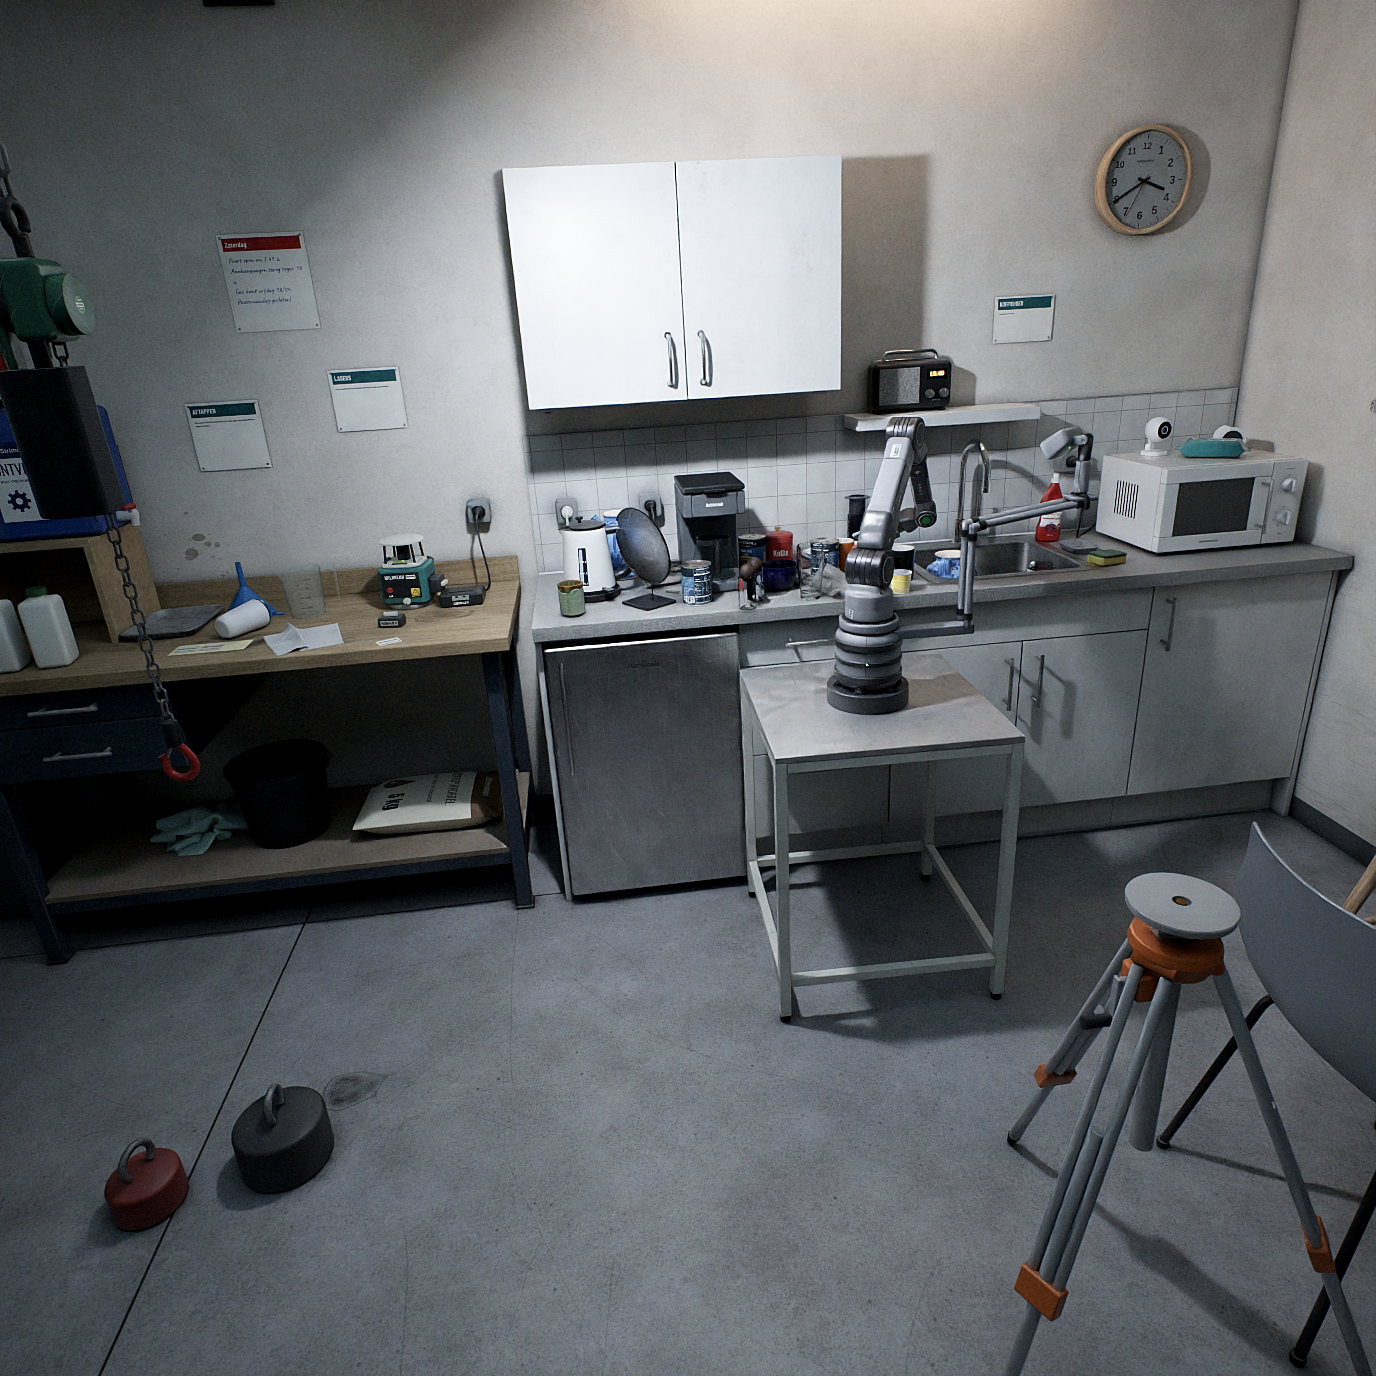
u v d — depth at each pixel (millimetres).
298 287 2655
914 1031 2243
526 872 2772
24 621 2344
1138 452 3150
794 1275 1684
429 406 2818
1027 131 2753
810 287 2522
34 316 1323
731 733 2660
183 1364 1594
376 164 2573
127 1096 2184
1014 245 2865
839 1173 1880
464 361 2785
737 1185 1867
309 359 2729
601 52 2545
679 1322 1616
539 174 2343
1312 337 2790
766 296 2516
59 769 2460
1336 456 2744
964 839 3024
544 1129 2026
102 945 2756
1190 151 2831
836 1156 1919
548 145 2609
